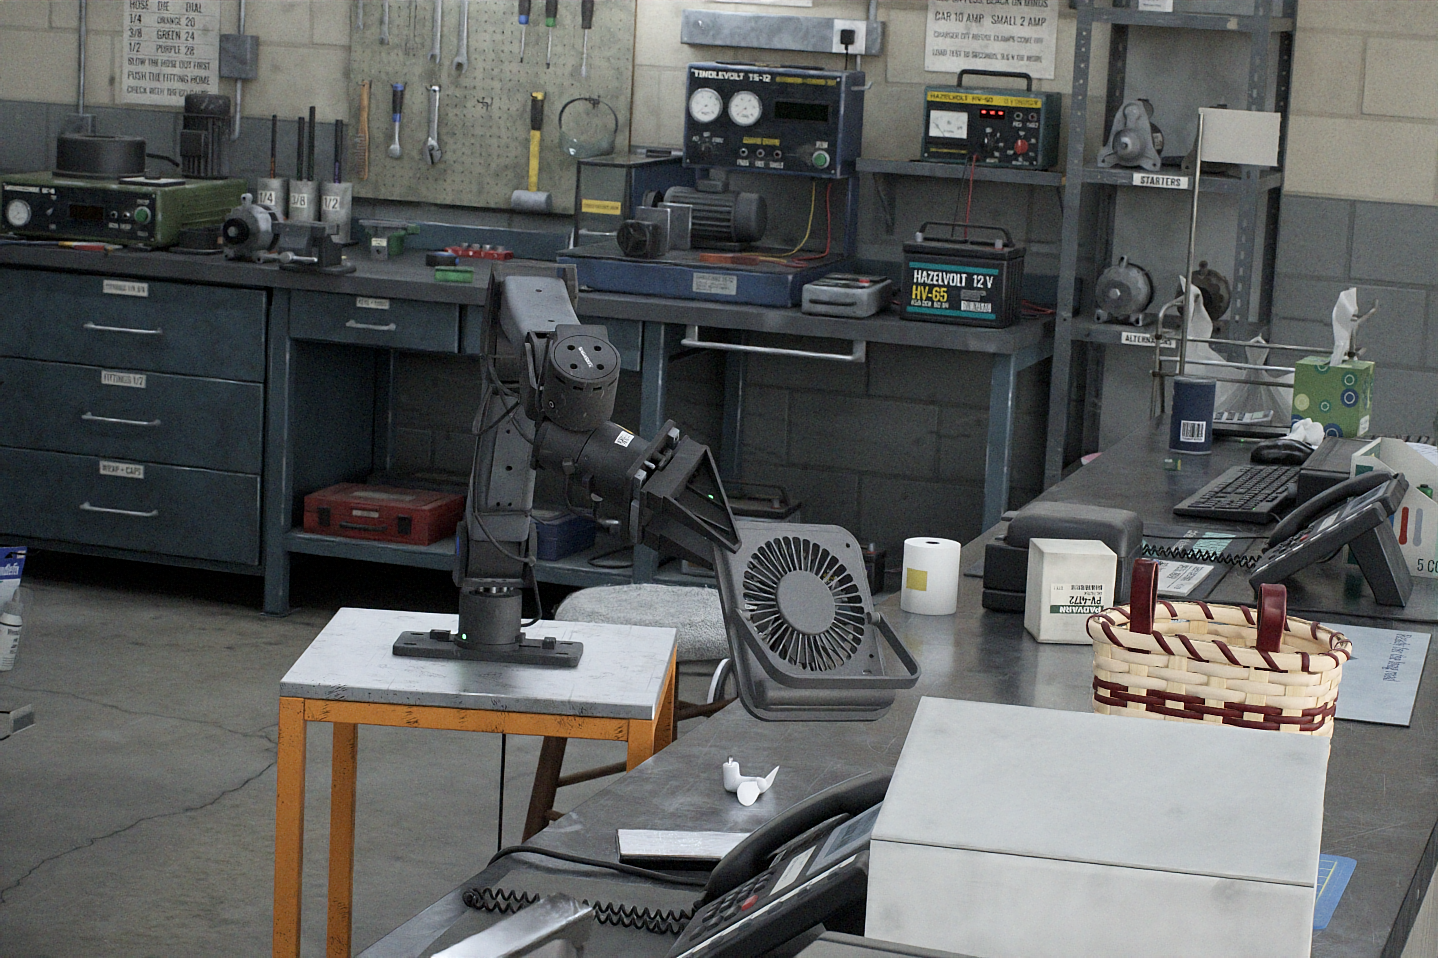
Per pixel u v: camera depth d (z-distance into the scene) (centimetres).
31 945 543.1
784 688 261.8
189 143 845.5
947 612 371.3
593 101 836.7
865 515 832.4
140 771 657.6
